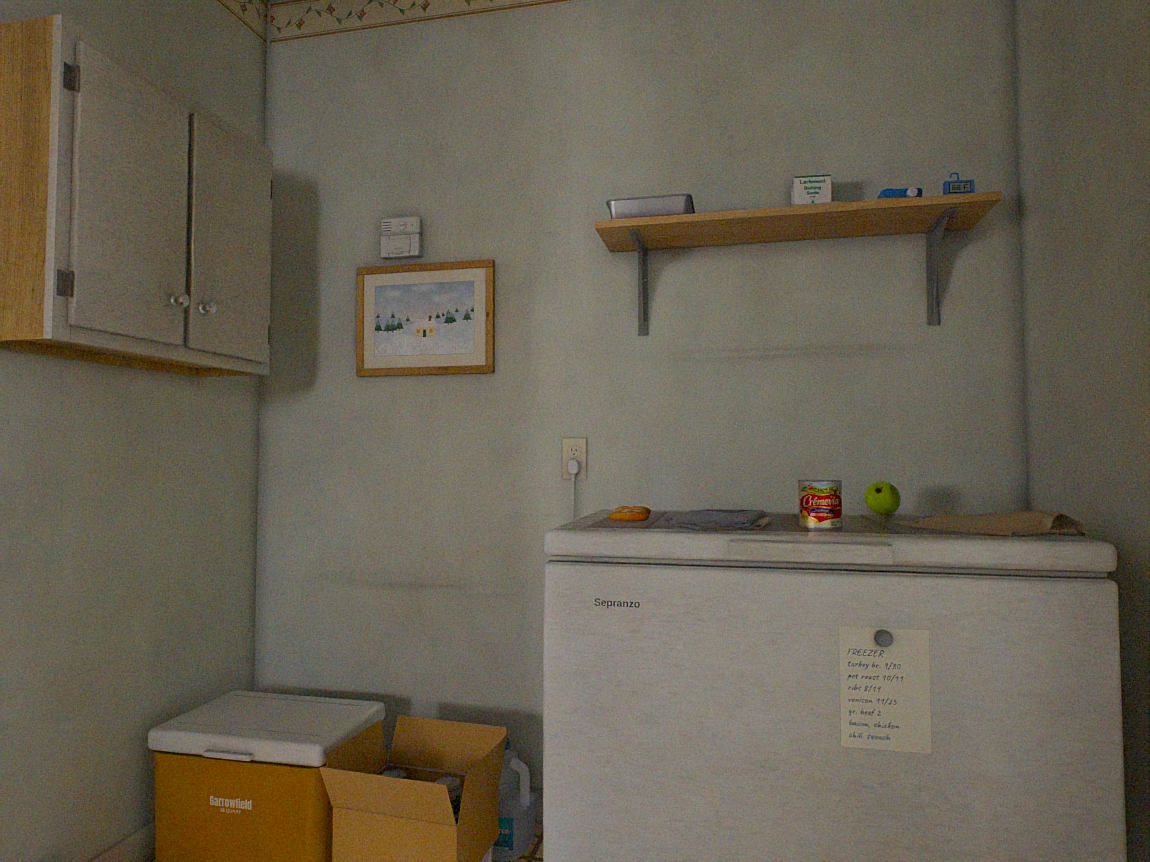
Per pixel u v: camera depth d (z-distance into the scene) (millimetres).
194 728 1688
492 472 2021
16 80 1345
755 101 1907
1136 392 1250
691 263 1926
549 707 1325
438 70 2111
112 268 1411
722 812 1250
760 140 1900
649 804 1278
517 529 1998
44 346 1506
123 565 1703
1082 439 1448
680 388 1918
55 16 1331
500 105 2064
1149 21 1199
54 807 1525
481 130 2074
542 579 1977
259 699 1889
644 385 1939
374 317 2105
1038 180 1646
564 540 1328
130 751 1717
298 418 2162
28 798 1470
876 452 1804
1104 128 1349
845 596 1222
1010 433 1740
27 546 1474
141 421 1758
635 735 1289
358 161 2155
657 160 1958
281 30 2232
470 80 2088
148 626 1773
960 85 1799
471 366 2031
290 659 2133
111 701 1666
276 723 1719
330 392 2142
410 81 2129
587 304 1983
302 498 2147
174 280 1566
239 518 2099
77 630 1583
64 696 1551
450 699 2019
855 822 1203
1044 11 1604
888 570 1221
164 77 1841
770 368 1869
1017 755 1156
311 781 1591
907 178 1817
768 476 1859
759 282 1885
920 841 1181
